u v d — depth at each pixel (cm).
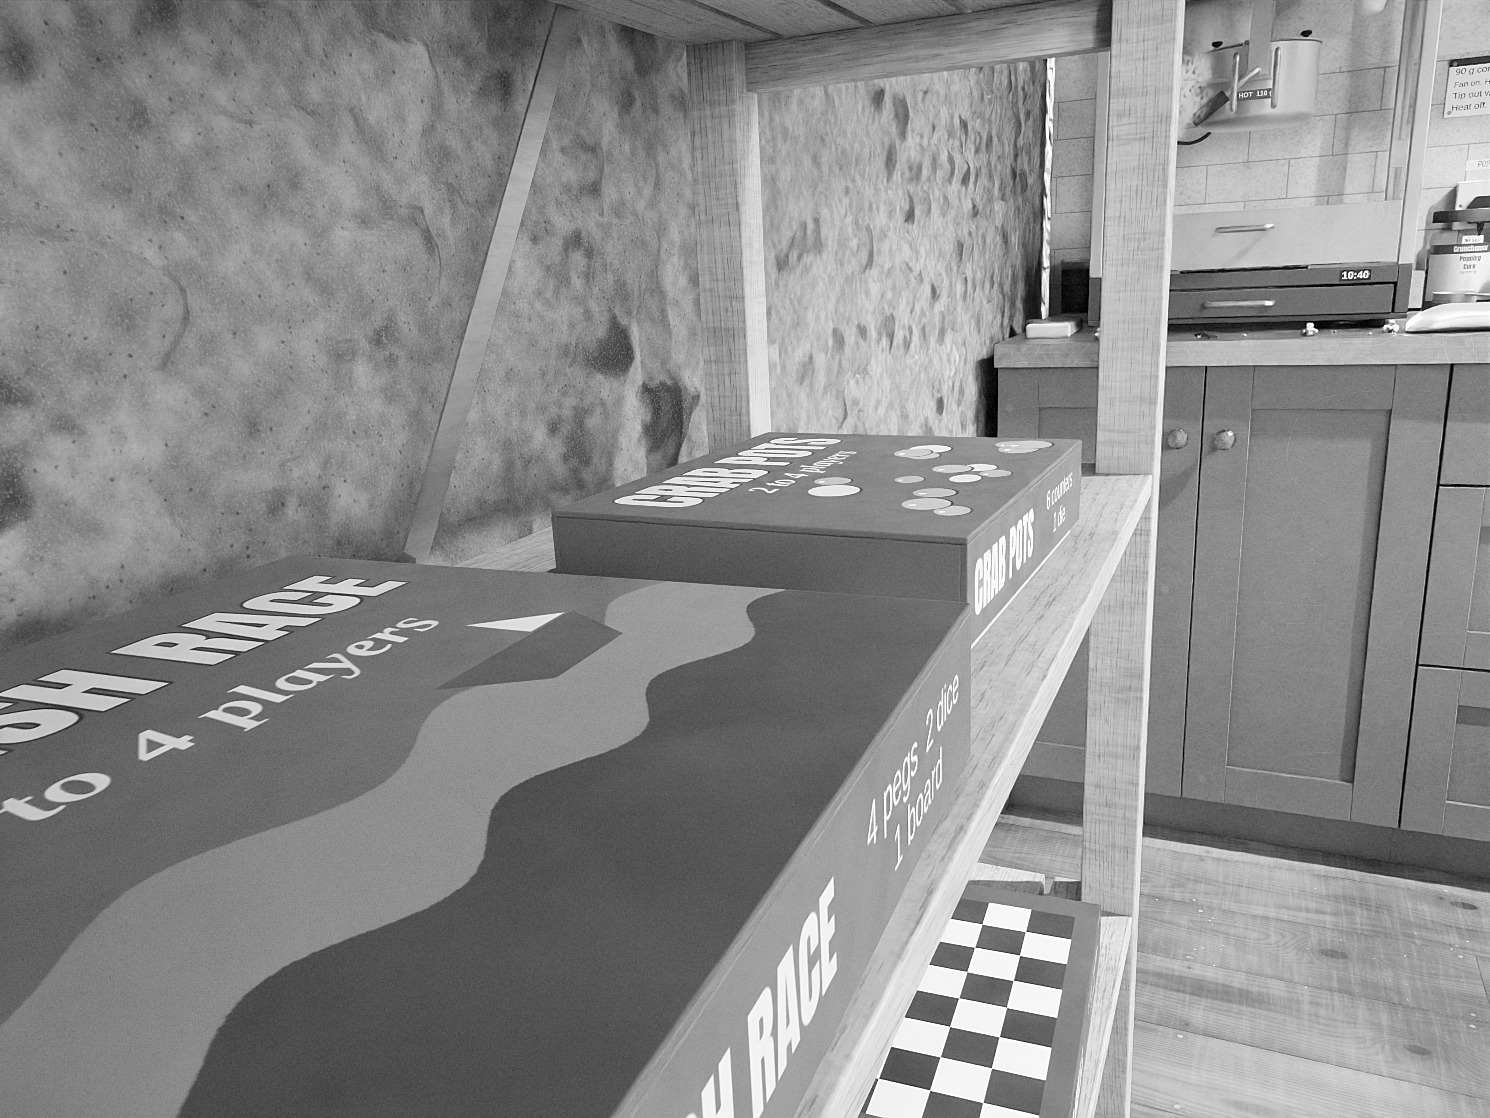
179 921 19.2
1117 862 89.5
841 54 84.2
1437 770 185.4
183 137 53.0
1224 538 189.7
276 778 24.6
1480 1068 150.1
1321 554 184.9
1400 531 178.6
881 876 26.1
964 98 181.2
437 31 67.9
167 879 20.6
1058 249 246.6
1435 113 213.1
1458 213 193.5
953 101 175.4
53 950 18.6
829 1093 22.8
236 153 54.9
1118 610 84.3
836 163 131.2
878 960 27.0
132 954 18.4
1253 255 190.6
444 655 31.9
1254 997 165.7
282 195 58.5
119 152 49.9
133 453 51.6
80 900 20.1
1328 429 179.8
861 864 24.4
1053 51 78.2
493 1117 14.4
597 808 22.4
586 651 31.6
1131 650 84.7
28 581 47.2
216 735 27.1
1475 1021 158.9
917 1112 64.2
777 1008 19.8
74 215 48.4
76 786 24.7
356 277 62.7
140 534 51.7
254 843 21.8
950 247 176.8
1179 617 196.1
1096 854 90.1
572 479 84.8
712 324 92.1
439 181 69.2
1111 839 89.2
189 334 54.0
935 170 166.8
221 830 22.4
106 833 22.5
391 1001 16.8
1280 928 181.7
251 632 34.9
